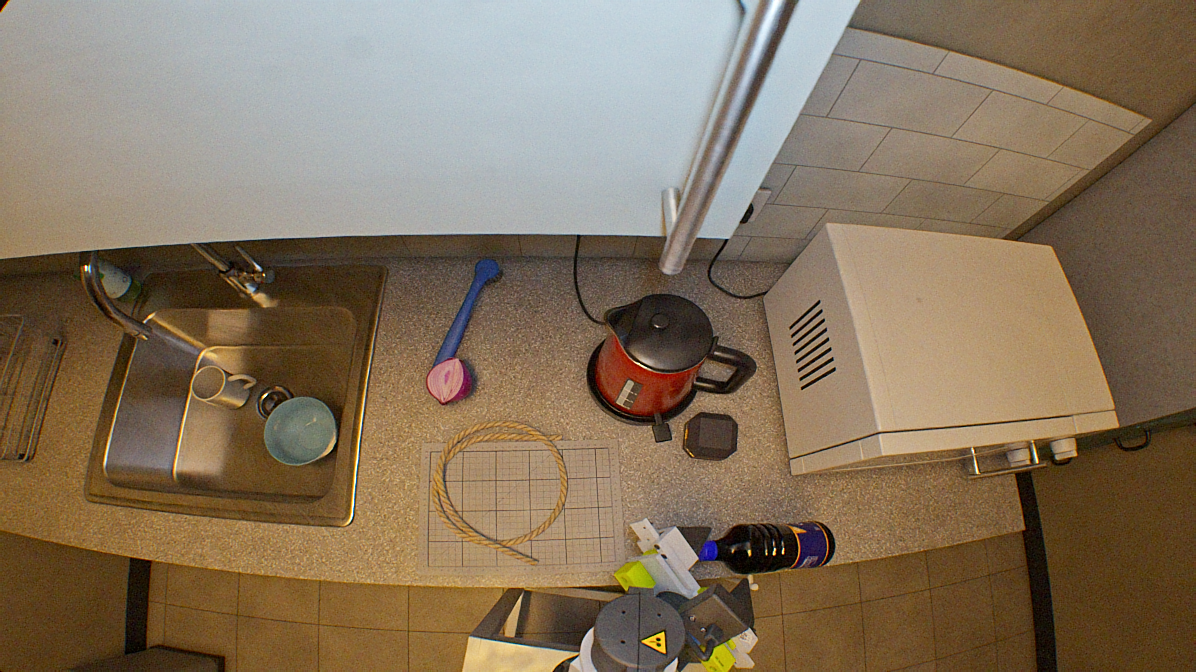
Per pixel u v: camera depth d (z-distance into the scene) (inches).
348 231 10.43
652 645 11.38
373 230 10.48
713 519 28.52
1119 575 45.81
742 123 5.85
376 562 25.67
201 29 5.11
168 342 32.56
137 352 29.38
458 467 28.38
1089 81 17.93
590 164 8.82
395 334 31.61
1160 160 20.41
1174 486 40.66
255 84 6.25
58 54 4.71
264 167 8.09
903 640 56.56
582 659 12.42
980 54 17.70
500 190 9.44
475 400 30.30
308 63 6.06
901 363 22.15
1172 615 36.80
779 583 59.26
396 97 6.94
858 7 16.27
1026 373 22.67
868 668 54.79
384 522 26.68
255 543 25.16
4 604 28.66
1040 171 24.92
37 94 5.23
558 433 29.93
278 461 33.43
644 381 24.70
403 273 33.54
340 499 26.84
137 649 44.88
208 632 49.04
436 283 33.43
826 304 25.59
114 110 6.05
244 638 49.56
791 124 7.83
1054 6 14.48
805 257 27.89
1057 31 15.64
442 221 10.35
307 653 50.06
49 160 6.68
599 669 11.95
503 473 28.49
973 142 23.15
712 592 13.53
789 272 30.10
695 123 7.85
